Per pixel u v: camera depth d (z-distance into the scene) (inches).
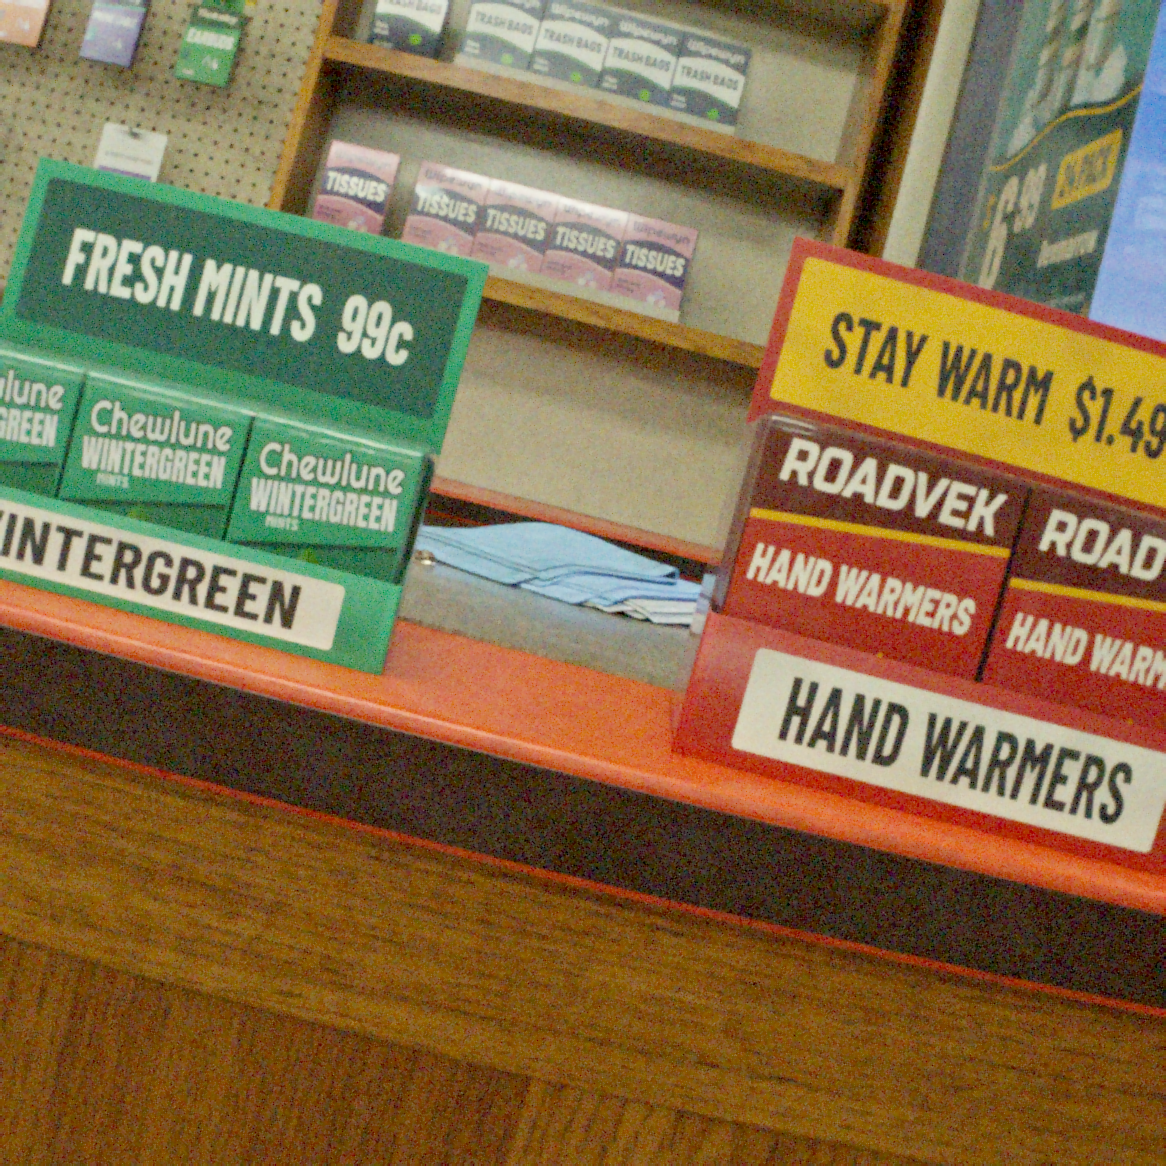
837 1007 19.61
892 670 19.91
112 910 19.37
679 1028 19.61
